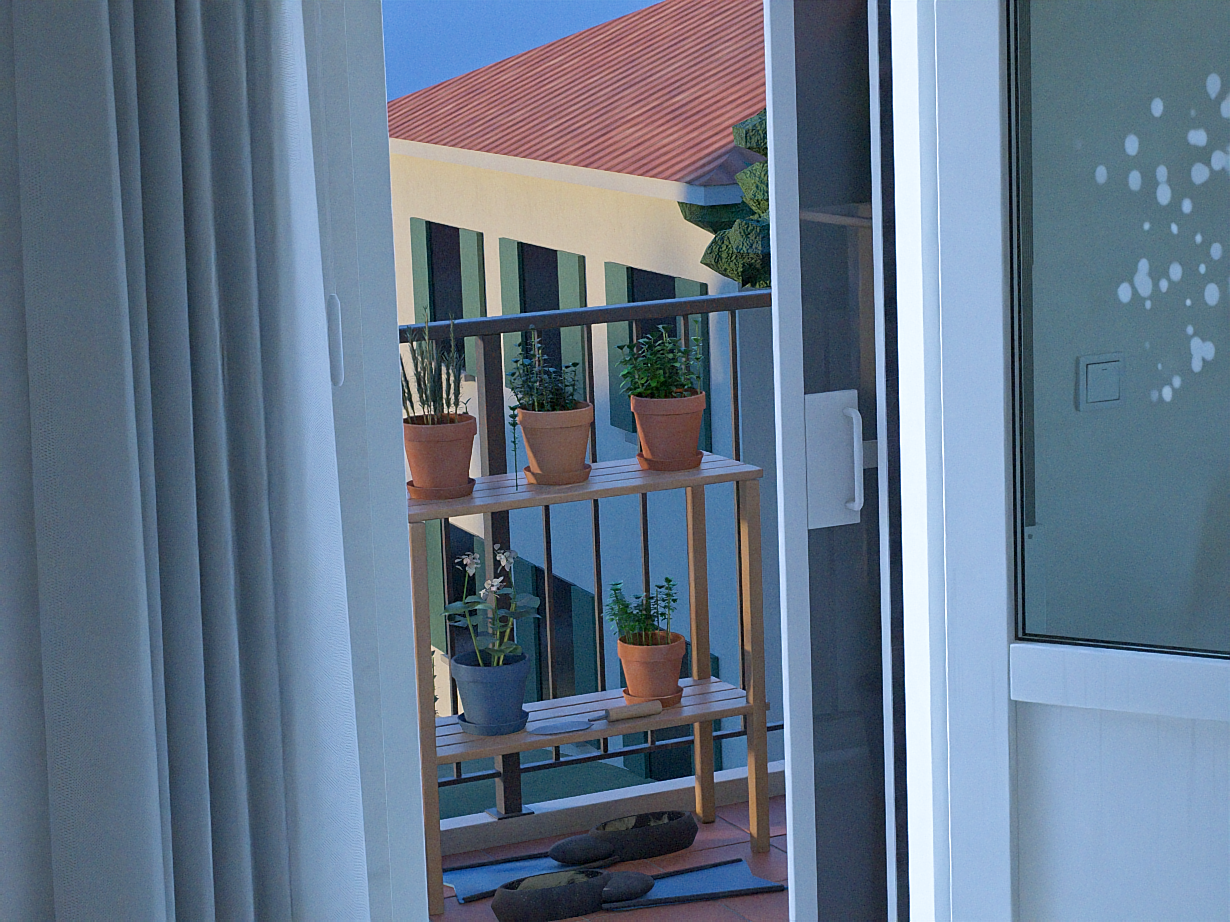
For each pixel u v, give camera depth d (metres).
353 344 3.712
